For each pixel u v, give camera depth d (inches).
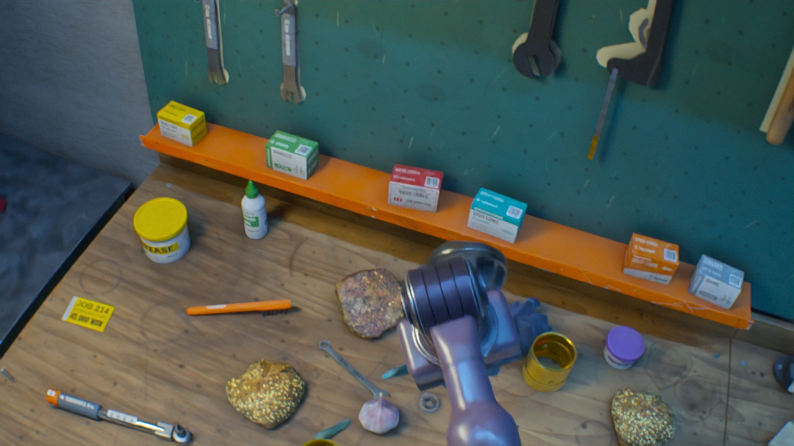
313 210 50.49
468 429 16.07
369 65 40.16
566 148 39.17
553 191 41.68
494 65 37.16
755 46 30.23
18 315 45.93
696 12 30.45
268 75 43.40
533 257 40.62
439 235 42.19
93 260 45.59
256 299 44.44
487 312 21.28
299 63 41.86
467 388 16.98
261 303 42.90
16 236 51.58
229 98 46.03
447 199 44.15
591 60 34.70
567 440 38.31
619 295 45.31
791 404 40.05
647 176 38.30
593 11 32.73
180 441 35.95
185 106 46.43
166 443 36.31
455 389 17.10
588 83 35.72
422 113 41.24
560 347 41.32
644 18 31.37
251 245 47.80
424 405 39.38
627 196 39.82
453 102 39.88
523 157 40.77
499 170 42.11
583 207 41.65
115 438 36.06
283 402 37.81
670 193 38.45
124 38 46.88
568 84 36.24
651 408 38.06
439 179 42.52
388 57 39.29
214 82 45.48
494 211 40.82
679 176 37.41
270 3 39.40
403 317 44.28
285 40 40.39
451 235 41.82
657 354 43.06
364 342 42.68
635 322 44.95
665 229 40.36
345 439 37.71
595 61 34.65
